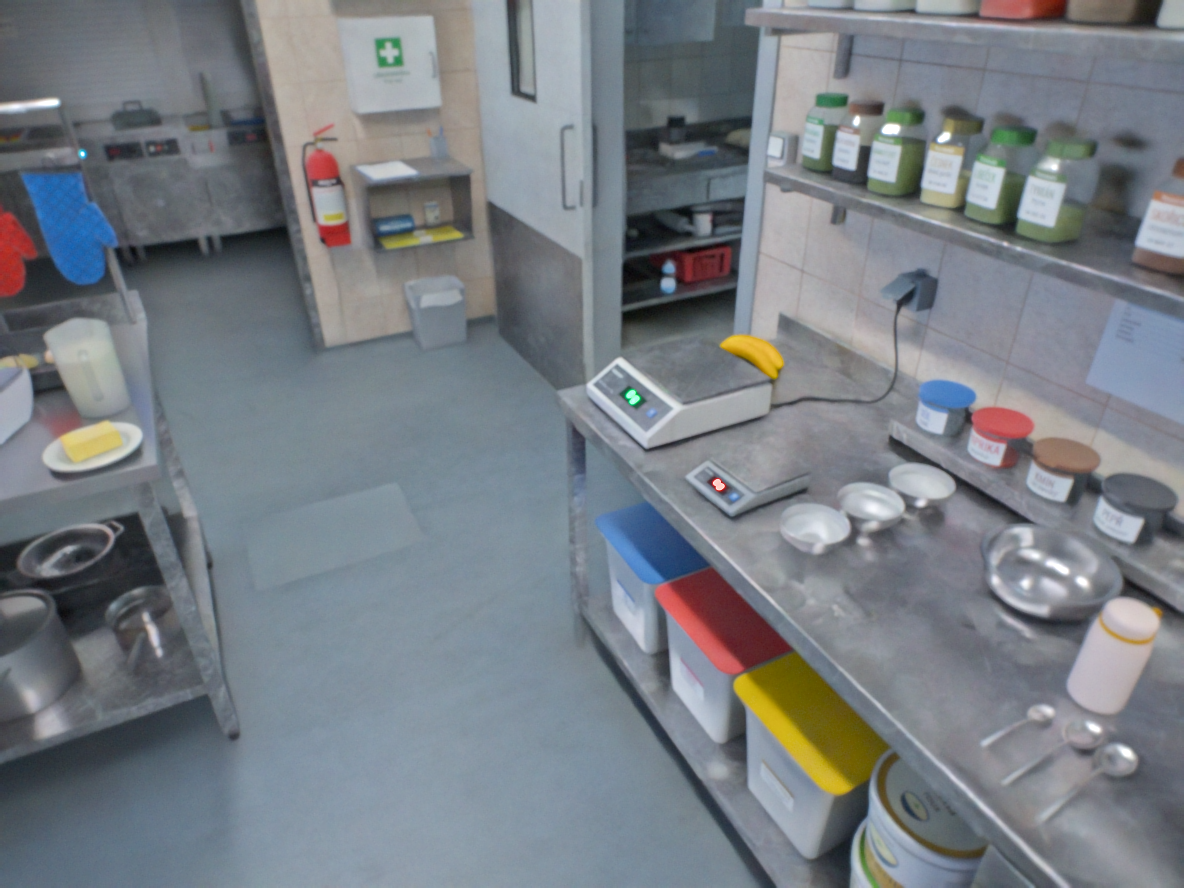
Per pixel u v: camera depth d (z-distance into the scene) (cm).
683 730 191.4
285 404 379.5
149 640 210.4
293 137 371.4
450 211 421.1
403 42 358.7
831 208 198.2
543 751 210.7
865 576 137.3
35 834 193.1
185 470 331.4
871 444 174.1
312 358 423.1
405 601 261.0
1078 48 111.0
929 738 108.8
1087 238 134.2
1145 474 144.3
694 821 192.8
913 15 143.0
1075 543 133.7
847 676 118.7
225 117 590.9
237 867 185.1
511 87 340.5
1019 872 97.7
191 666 207.2
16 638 189.1
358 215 397.5
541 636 246.4
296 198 384.3
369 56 355.2
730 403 177.6
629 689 228.0
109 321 231.4
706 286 440.9
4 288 208.2
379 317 430.9
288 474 327.3
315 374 406.6
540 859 185.4
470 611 256.5
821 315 211.1
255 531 294.7
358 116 379.6
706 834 189.9
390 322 435.0
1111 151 135.9
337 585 268.4
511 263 394.0
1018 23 123.3
